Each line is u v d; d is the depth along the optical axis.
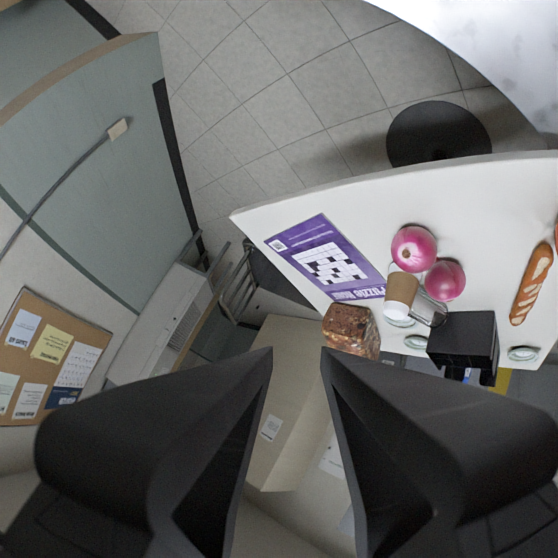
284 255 0.629
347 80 0.773
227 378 0.052
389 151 0.963
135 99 0.947
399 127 0.842
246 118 1.125
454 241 0.355
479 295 0.422
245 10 0.614
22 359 0.872
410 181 0.311
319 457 2.634
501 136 0.636
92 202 1.061
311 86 0.856
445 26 0.185
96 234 1.191
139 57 0.788
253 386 0.065
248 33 0.710
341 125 0.968
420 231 0.342
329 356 0.080
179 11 0.645
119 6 0.604
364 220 0.419
